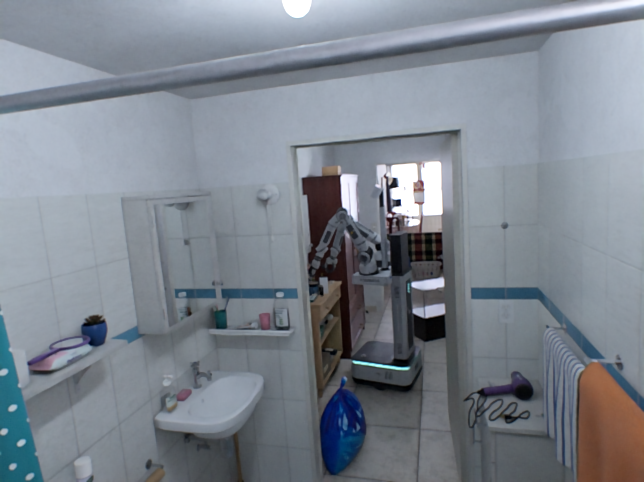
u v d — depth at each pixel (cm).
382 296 573.0
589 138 127.6
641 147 96.1
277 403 241.0
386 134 203.7
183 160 220.9
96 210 161.8
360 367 364.1
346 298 421.9
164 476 195.6
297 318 230.0
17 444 65.3
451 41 40.9
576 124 138.5
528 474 166.5
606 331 117.9
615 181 108.6
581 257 136.0
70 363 132.1
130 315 177.7
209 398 214.2
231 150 226.6
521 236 194.8
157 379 193.2
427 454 273.7
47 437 138.3
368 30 143.8
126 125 180.5
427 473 256.1
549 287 175.9
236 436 240.3
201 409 206.5
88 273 157.0
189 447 215.7
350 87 205.7
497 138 192.1
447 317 282.6
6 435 64.1
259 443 248.1
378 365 356.4
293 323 231.1
